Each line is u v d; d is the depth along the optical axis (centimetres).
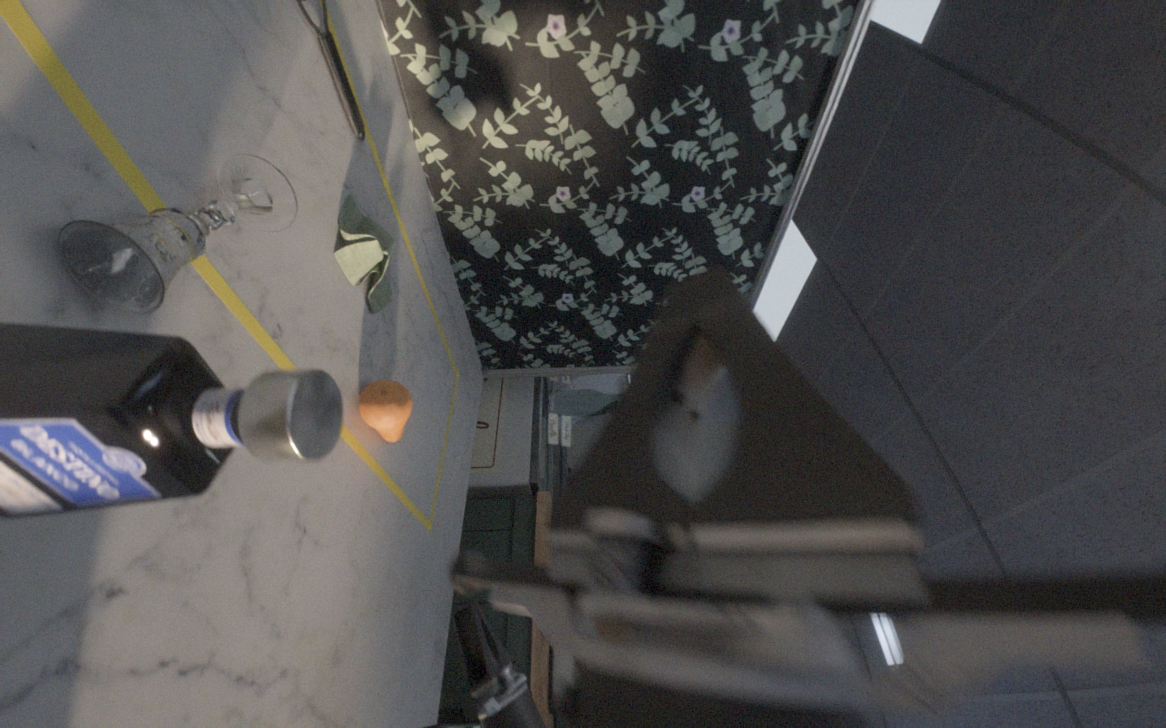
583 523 10.5
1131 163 104.7
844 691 6.2
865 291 231.7
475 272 98.7
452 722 94.9
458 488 97.9
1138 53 98.1
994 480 156.0
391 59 63.8
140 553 24.6
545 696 96.6
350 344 52.0
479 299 105.4
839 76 66.7
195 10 28.1
